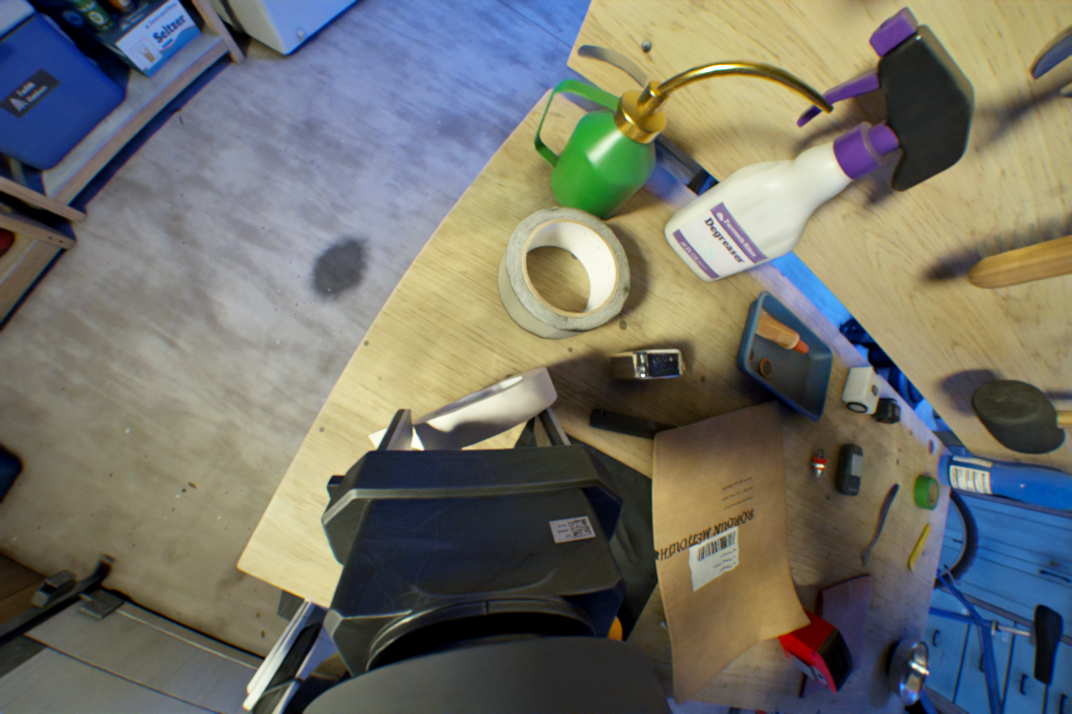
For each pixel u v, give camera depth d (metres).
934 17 0.129
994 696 0.765
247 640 0.808
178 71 0.818
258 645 0.815
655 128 0.198
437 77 1.212
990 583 1.480
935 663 1.498
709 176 0.713
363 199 1.079
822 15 0.155
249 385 0.909
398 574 0.073
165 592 0.757
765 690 0.309
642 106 0.190
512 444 0.257
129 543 0.745
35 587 0.625
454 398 0.249
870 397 0.371
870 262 0.285
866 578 0.377
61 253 0.760
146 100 0.784
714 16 0.184
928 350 0.333
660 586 0.271
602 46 0.239
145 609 0.729
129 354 0.803
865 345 1.709
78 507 0.712
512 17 1.363
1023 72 0.125
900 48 0.118
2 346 0.687
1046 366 0.254
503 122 1.276
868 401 0.368
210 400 0.867
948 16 0.126
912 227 0.232
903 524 0.428
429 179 1.158
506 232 0.276
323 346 0.994
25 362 0.704
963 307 0.261
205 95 0.935
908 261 0.259
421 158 1.157
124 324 0.805
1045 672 0.700
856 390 0.379
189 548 0.796
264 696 0.324
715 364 0.327
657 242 0.322
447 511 0.096
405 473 0.106
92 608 0.638
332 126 1.067
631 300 0.304
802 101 0.202
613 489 0.120
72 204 0.779
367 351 0.233
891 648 0.393
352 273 1.045
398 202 1.116
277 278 0.968
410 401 0.239
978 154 0.165
